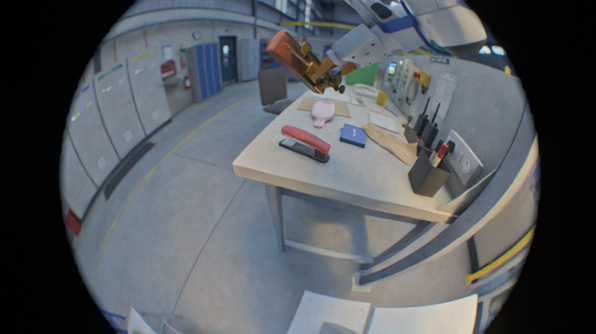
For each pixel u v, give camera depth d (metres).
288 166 0.370
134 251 0.659
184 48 2.065
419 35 0.092
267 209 1.199
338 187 0.330
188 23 1.624
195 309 0.549
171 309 0.472
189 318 0.480
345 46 0.167
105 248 0.460
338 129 0.526
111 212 0.800
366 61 0.225
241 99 3.269
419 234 0.435
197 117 2.575
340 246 1.002
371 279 0.658
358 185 0.337
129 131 1.465
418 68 0.510
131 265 0.551
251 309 0.648
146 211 0.990
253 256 0.916
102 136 0.815
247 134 2.009
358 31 0.137
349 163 0.391
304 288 0.784
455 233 0.238
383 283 0.774
